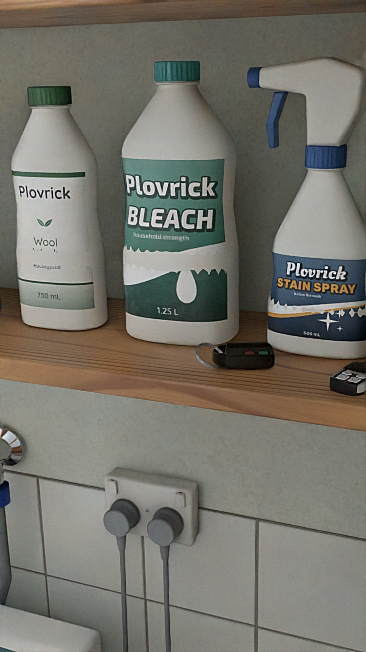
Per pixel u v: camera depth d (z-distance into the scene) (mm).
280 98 684
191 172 704
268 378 673
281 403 639
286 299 717
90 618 1092
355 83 647
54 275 790
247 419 915
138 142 716
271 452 916
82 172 760
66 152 755
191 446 955
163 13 695
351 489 891
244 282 867
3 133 927
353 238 681
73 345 765
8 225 962
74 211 771
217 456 945
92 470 1022
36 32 874
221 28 797
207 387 661
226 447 937
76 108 883
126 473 983
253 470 932
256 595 978
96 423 998
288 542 936
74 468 1033
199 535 981
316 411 630
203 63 814
